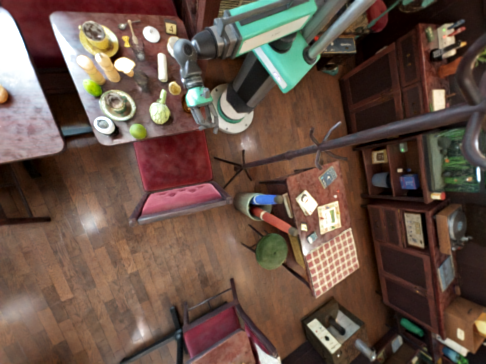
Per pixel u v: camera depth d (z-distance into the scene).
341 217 1.456
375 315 2.589
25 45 0.672
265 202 1.098
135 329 1.401
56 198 1.192
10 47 0.649
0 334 1.113
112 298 1.334
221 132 1.610
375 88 1.794
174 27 0.822
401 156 2.002
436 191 1.761
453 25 1.405
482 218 1.651
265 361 1.019
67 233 1.220
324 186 1.353
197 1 0.797
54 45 0.854
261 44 0.642
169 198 0.837
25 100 0.669
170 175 1.085
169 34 0.849
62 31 0.702
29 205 1.143
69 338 1.245
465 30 1.432
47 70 0.929
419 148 1.647
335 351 1.656
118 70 0.777
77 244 1.243
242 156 1.553
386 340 2.613
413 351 2.579
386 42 1.906
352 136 0.486
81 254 1.254
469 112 0.289
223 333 1.253
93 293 1.289
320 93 2.040
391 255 2.135
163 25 0.838
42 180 1.162
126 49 0.785
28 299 1.157
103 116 0.762
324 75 2.054
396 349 2.617
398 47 1.539
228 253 1.678
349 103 2.075
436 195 1.685
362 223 2.404
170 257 1.481
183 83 0.871
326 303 2.192
